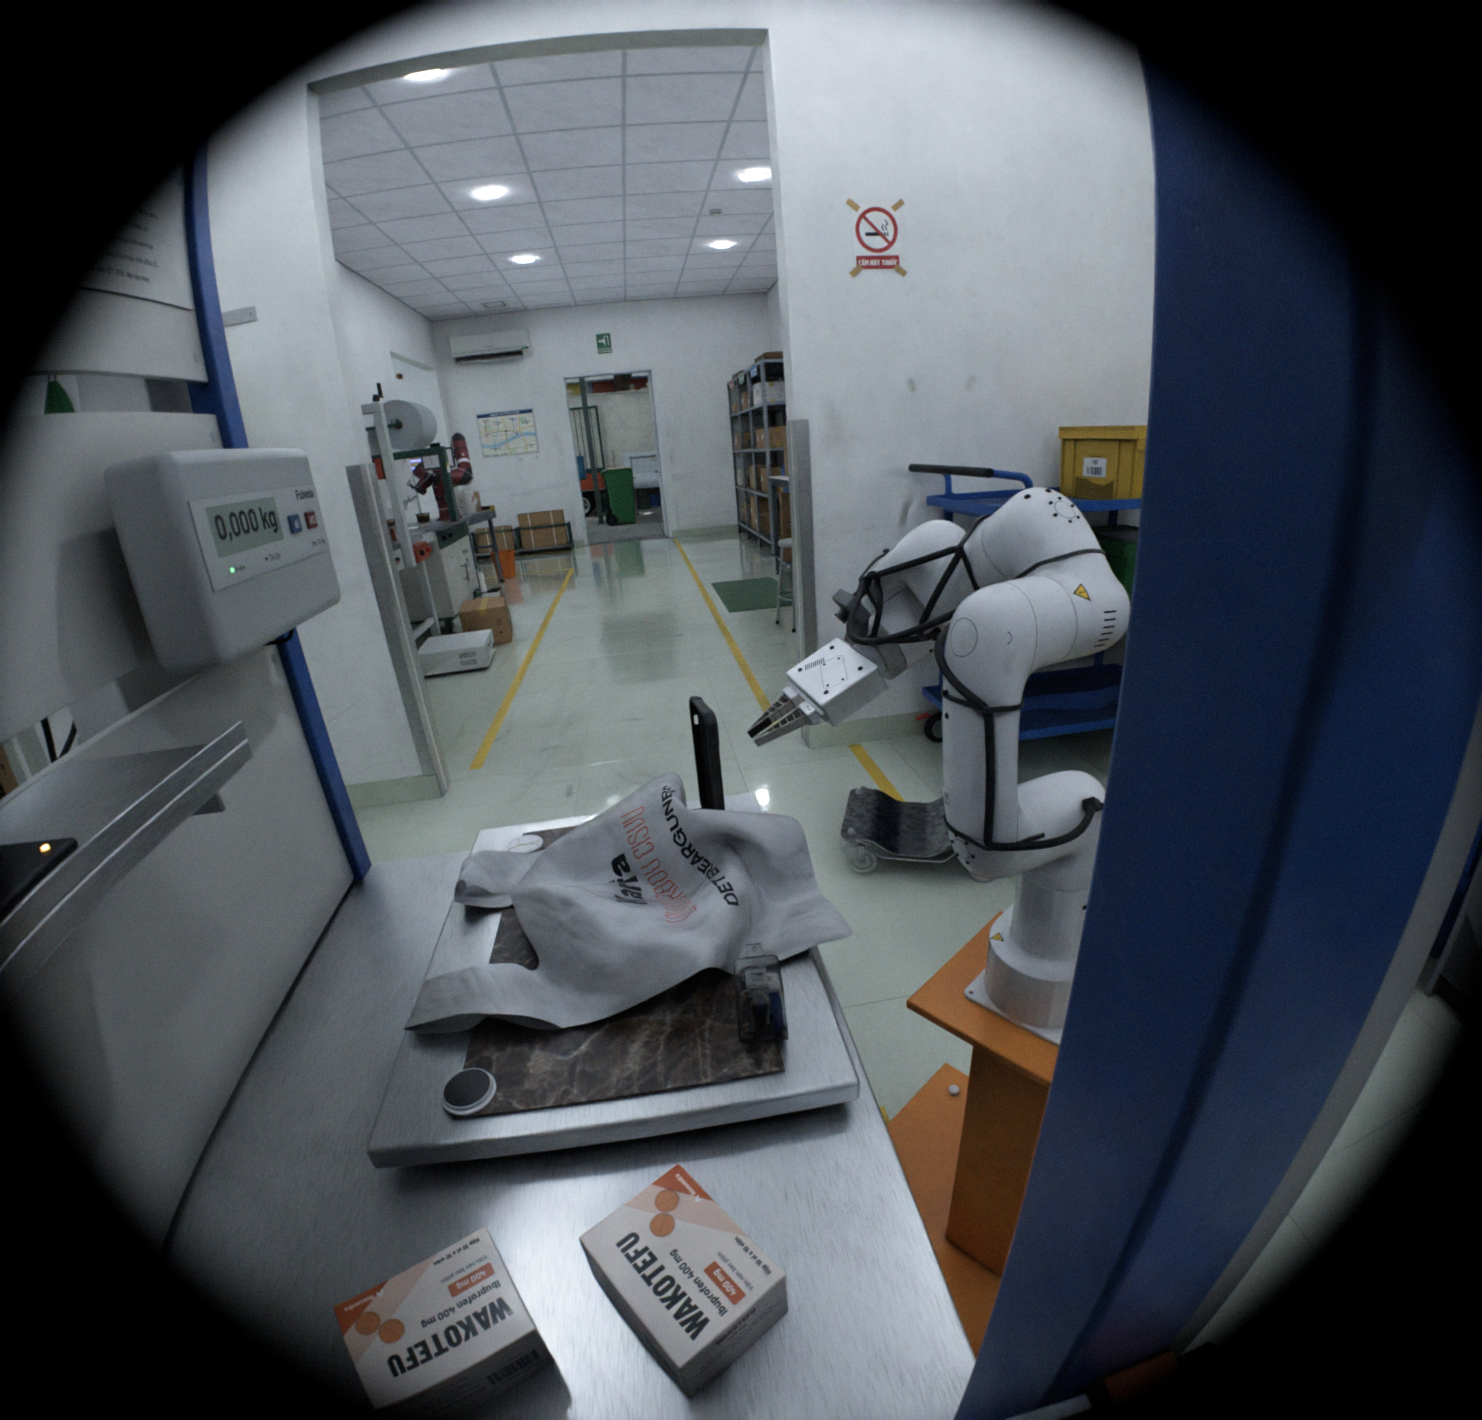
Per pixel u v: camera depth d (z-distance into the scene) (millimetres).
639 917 574
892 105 1894
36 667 379
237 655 487
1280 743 84
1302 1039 104
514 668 4043
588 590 6207
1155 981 115
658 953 539
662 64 2873
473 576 5620
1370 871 91
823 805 2256
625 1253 358
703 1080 479
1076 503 1885
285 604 565
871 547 2416
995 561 637
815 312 2105
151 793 314
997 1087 790
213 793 367
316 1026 592
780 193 1968
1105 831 126
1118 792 121
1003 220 2065
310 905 702
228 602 478
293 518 584
